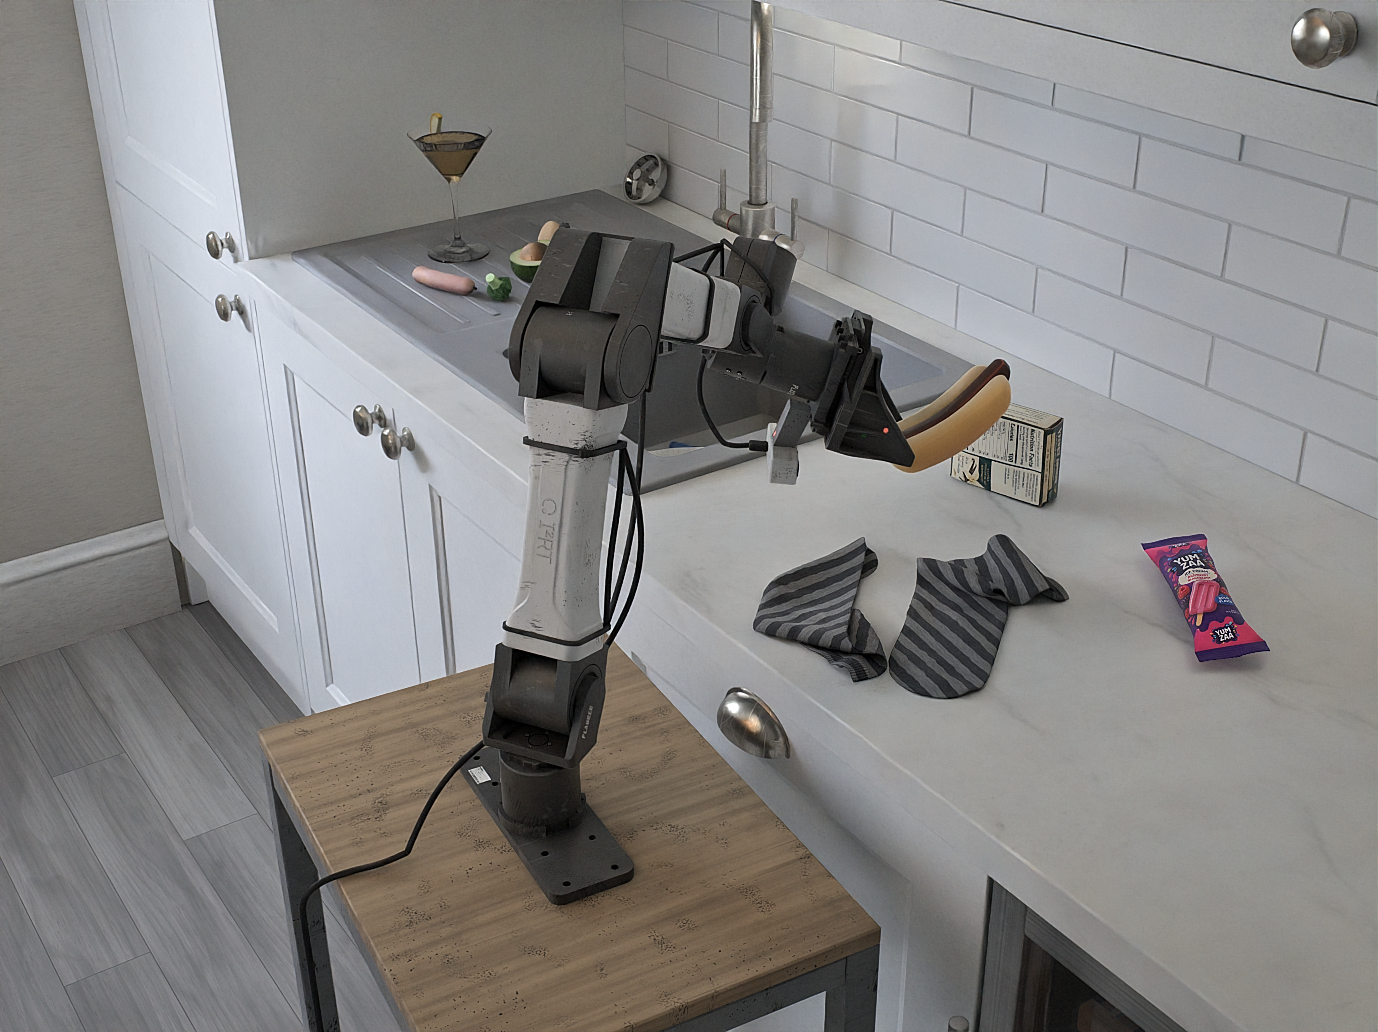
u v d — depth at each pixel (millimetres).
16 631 3112
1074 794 1283
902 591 1551
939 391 1925
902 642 1469
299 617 2639
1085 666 1438
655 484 1732
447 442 1897
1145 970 1136
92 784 2800
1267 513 1678
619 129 2631
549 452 1244
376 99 2384
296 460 2439
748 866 1296
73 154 2855
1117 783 1294
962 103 1989
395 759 1422
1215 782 1294
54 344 2964
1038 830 1245
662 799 1370
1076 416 1883
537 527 1259
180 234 2611
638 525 1320
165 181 2600
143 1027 2316
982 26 1461
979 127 1976
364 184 2424
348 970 2410
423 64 2403
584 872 1276
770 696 1453
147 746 2893
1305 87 1215
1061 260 1924
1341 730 1353
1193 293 1777
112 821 2713
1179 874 1201
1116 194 1828
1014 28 1431
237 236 2382
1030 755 1327
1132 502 1701
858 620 1485
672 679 1640
